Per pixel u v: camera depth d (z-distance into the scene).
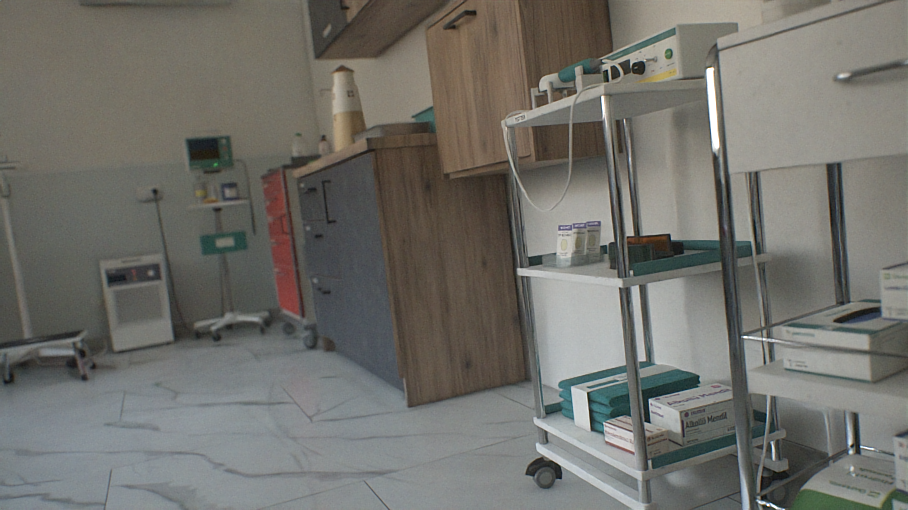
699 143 1.580
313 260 3.262
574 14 1.757
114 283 4.123
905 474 0.889
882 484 0.978
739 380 1.014
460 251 2.366
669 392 1.444
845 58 0.824
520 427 1.984
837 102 0.839
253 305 4.709
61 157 4.224
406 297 2.291
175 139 4.482
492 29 1.827
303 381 2.860
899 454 0.892
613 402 1.383
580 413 1.467
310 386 2.760
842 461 1.067
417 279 2.305
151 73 4.413
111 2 4.245
